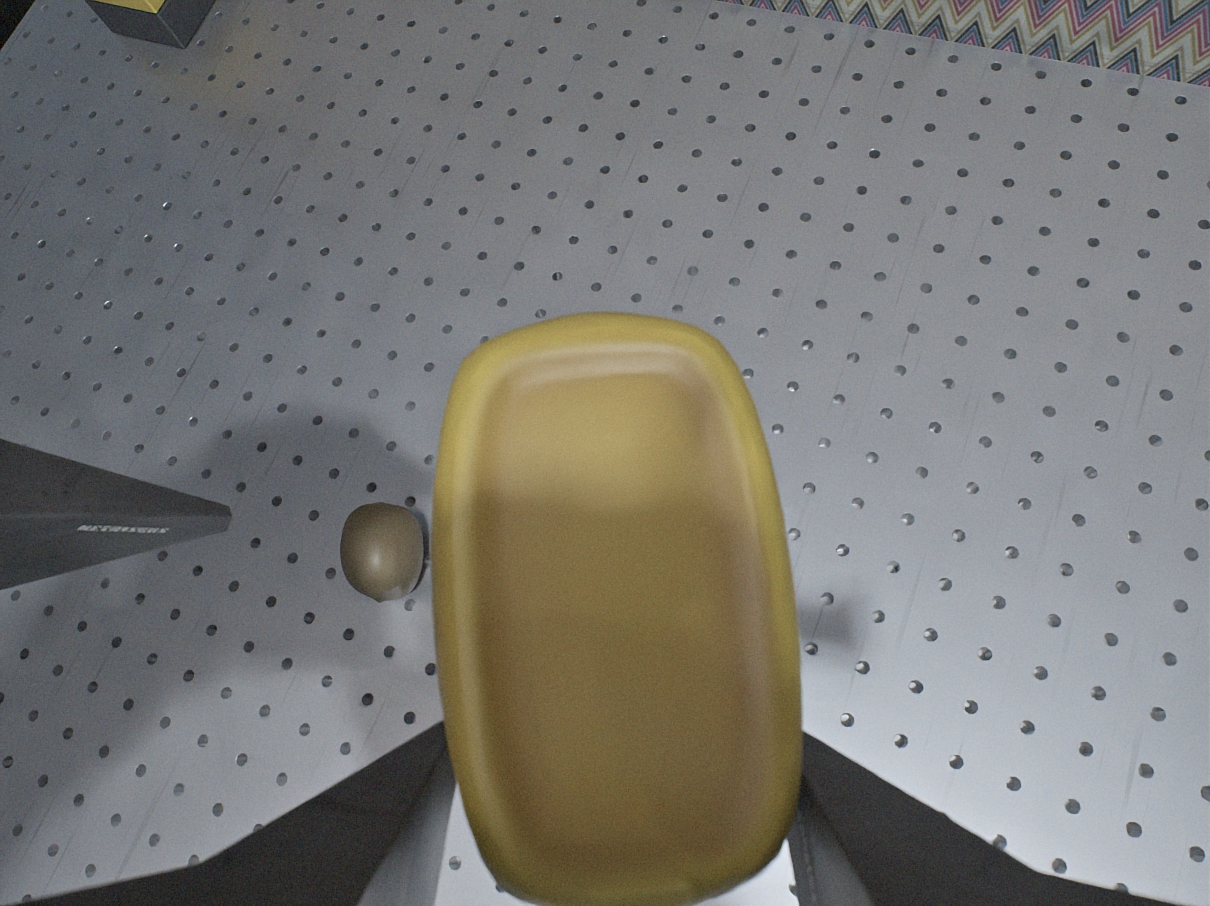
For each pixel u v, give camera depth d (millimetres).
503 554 98
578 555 98
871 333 473
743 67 545
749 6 561
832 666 420
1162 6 458
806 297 486
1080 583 415
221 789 446
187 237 570
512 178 545
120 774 457
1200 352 442
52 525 156
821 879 94
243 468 506
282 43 615
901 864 82
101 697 473
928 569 428
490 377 100
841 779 102
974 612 418
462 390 101
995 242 479
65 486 158
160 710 465
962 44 526
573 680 95
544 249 524
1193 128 484
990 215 485
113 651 481
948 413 452
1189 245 461
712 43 555
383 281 534
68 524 158
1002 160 495
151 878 79
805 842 101
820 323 480
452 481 98
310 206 565
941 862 82
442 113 571
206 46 626
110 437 536
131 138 607
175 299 555
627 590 98
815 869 97
